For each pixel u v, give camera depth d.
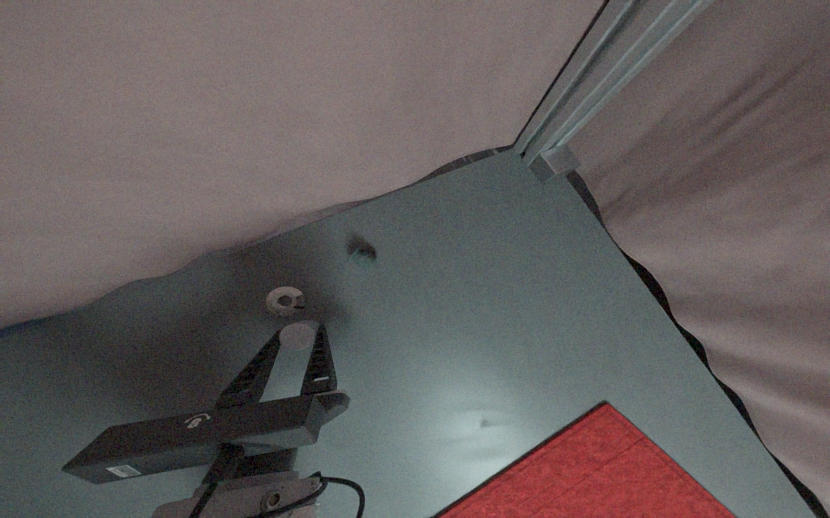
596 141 0.264
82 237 0.193
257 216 0.264
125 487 0.291
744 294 0.228
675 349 0.305
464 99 0.207
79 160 0.132
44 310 0.276
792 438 0.266
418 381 0.300
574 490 0.290
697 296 0.271
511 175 0.317
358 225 0.312
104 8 0.083
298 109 0.144
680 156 0.205
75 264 0.216
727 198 0.187
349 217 0.313
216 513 0.131
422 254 0.310
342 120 0.165
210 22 0.093
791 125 0.145
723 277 0.236
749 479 0.296
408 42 0.132
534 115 0.254
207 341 0.302
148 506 0.290
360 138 0.190
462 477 0.294
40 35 0.085
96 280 0.266
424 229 0.312
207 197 0.203
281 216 0.290
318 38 0.111
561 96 0.215
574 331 0.305
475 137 0.279
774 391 0.247
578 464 0.291
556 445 0.293
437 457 0.295
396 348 0.303
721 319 0.255
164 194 0.178
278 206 0.267
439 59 0.155
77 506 0.289
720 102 0.169
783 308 0.206
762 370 0.253
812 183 0.147
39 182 0.132
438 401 0.299
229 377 0.299
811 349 0.199
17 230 0.162
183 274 0.307
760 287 0.214
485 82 0.196
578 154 0.294
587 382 0.302
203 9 0.088
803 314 0.196
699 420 0.300
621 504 0.289
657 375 0.303
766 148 0.158
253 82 0.121
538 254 0.311
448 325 0.305
